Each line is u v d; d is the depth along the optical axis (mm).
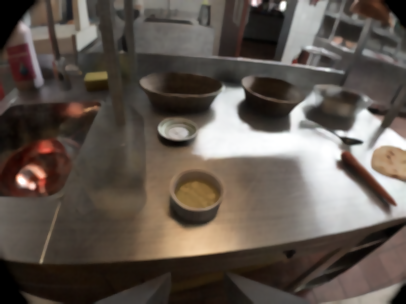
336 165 474
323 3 2472
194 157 437
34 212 291
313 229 331
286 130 570
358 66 2467
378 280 1096
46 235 267
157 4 2239
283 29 2839
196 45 2042
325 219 350
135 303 74
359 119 703
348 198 395
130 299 77
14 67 531
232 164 434
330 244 455
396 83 2767
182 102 531
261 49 5768
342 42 2854
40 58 620
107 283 388
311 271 618
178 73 639
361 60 2413
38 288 380
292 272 761
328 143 545
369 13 487
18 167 507
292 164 457
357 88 2701
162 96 514
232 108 634
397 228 632
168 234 298
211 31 1967
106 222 299
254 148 487
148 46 1968
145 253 273
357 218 357
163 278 109
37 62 583
